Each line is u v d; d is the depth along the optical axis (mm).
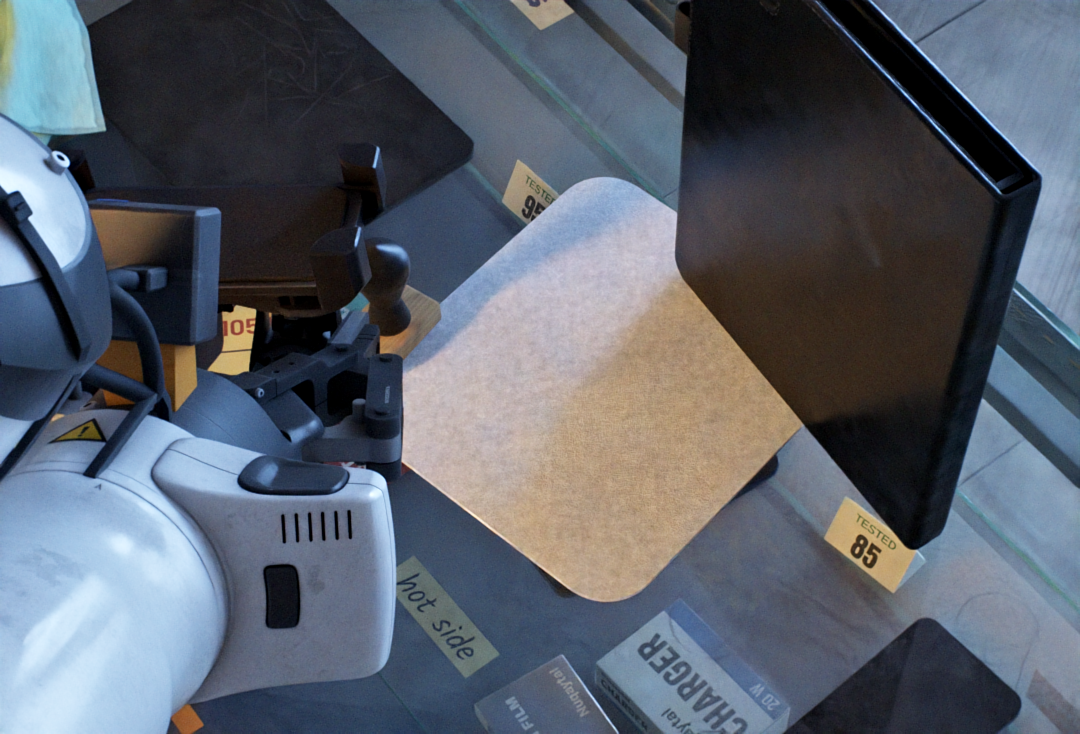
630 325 1090
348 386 803
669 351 1082
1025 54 2450
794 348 1024
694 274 1089
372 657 671
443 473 1044
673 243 1118
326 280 792
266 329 844
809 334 1002
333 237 789
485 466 1046
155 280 663
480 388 1071
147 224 675
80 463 640
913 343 914
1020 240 830
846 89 862
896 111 835
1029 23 2476
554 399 1067
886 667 1173
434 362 1079
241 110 1393
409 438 1055
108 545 615
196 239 674
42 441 662
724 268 1053
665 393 1068
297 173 1364
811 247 957
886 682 1168
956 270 853
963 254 842
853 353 970
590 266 1111
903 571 1197
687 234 1073
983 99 2415
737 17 916
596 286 1104
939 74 833
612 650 1360
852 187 897
